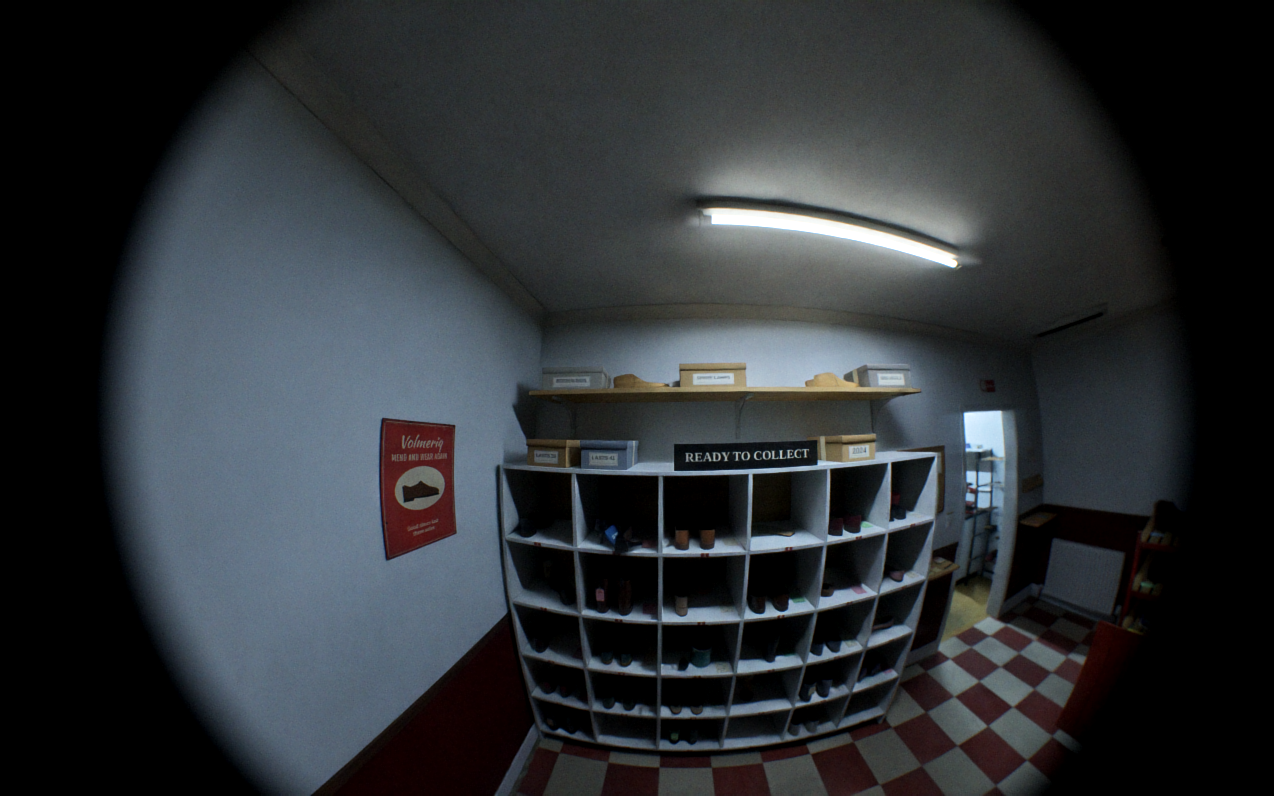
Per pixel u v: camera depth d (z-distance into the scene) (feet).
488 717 1.902
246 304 0.502
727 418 4.431
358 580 1.166
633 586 3.532
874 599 2.667
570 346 4.850
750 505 3.058
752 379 4.486
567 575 4.103
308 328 0.959
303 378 0.957
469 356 2.887
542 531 3.631
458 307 2.606
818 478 3.228
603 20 0.637
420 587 1.771
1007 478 3.710
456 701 1.590
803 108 1.119
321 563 0.911
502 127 1.285
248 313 0.525
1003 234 1.352
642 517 4.239
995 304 2.656
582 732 2.739
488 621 2.627
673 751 2.533
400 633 1.362
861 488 3.514
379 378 1.636
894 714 2.104
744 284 3.835
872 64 0.617
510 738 2.059
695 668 2.872
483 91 0.950
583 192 2.128
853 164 1.474
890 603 3.149
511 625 3.093
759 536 3.420
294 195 0.588
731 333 4.631
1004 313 2.787
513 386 3.954
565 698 2.868
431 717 1.200
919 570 2.736
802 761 1.911
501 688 2.380
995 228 1.352
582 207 2.331
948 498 3.716
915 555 2.910
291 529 0.762
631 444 3.628
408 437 1.947
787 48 0.715
